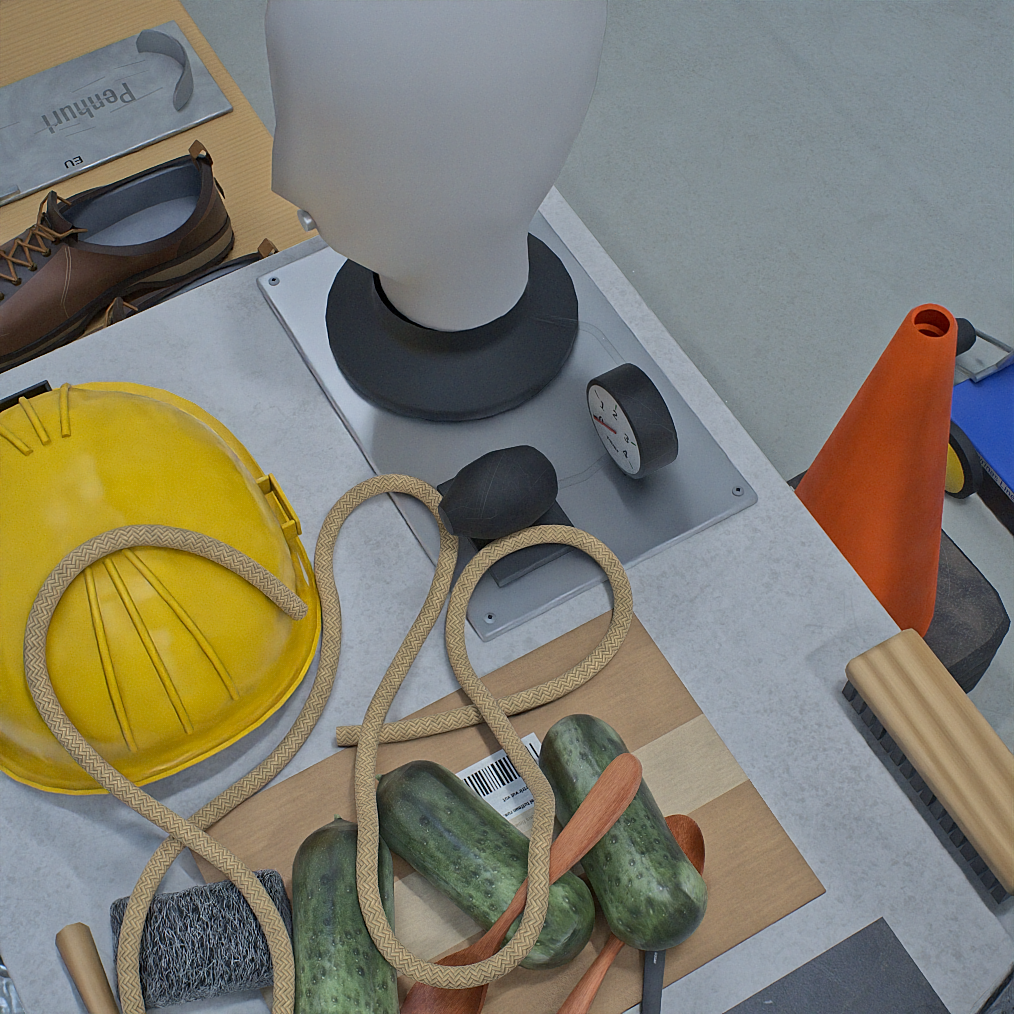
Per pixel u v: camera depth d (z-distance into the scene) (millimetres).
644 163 2285
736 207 2243
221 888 906
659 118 2328
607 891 884
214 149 1687
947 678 961
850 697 992
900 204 2244
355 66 841
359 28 830
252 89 2363
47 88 1725
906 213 2236
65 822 962
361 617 1029
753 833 950
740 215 2236
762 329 2137
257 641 940
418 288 1030
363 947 870
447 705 993
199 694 913
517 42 850
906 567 1642
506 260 1027
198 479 948
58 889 941
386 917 891
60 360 1132
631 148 2299
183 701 910
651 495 1063
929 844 951
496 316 1070
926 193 2254
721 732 988
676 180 2269
